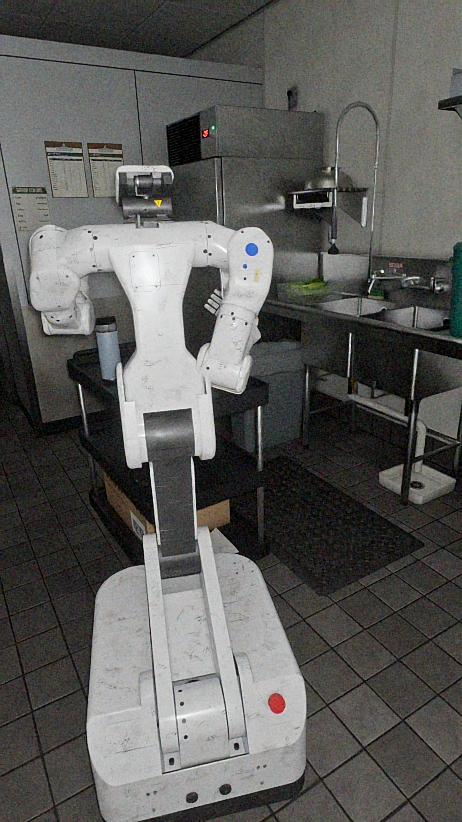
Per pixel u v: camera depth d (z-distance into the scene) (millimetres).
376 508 2551
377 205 2950
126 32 3802
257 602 1437
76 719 1526
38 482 2923
